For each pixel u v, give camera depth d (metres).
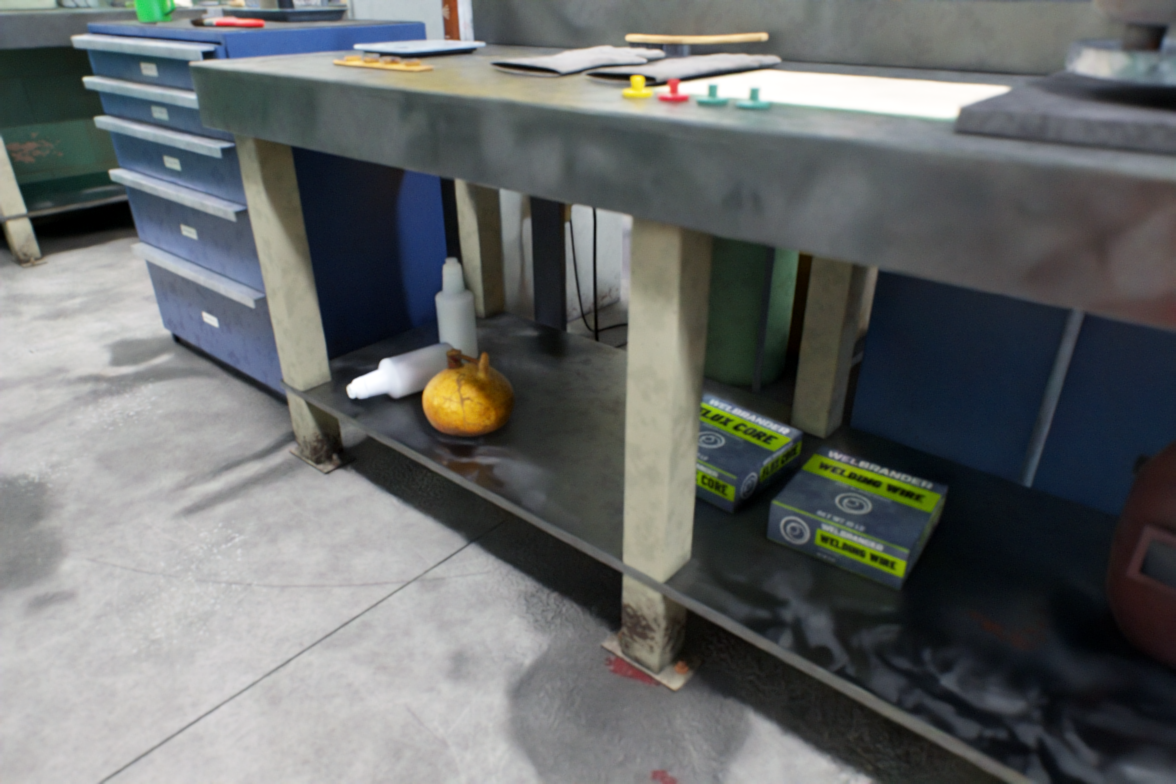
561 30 1.704
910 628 1.078
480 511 1.658
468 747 1.146
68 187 3.464
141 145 2.044
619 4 1.589
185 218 2.030
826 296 1.416
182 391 2.156
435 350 1.699
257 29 1.679
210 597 1.430
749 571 1.184
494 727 1.177
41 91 3.520
